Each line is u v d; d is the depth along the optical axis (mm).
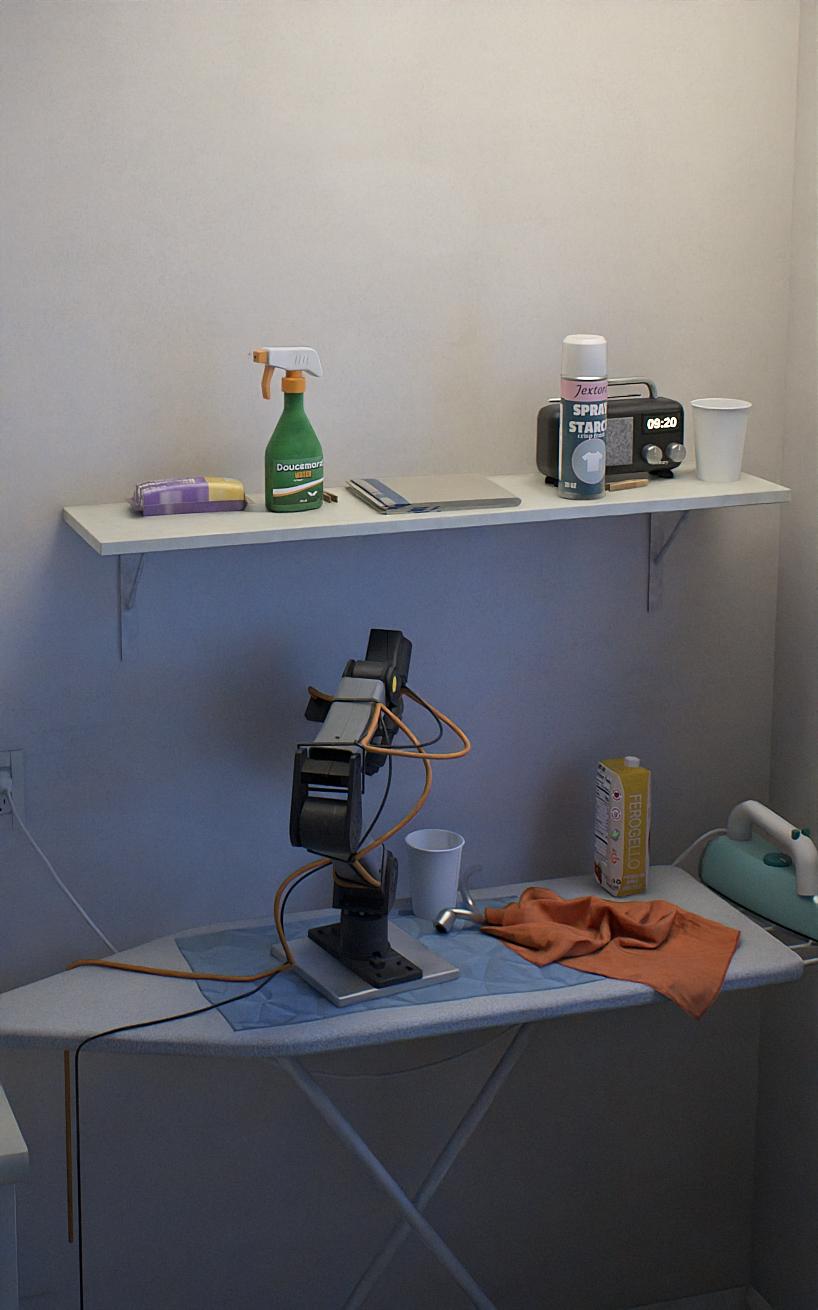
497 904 3058
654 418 2996
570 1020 3254
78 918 2989
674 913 2936
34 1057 3006
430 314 2989
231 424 2931
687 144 3060
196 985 2805
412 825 3118
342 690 2749
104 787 2967
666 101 3039
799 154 3099
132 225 2842
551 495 2924
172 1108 3083
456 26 2927
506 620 3105
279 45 2859
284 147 2885
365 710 2707
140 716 2965
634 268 3069
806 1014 3220
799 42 3081
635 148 3037
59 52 2774
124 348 2868
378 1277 2992
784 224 3128
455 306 2998
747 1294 3429
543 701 3146
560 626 3133
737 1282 3430
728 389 3147
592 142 3016
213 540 2716
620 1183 3331
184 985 2805
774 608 3235
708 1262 3407
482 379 3029
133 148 2825
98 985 2808
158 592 2941
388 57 2906
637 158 3041
